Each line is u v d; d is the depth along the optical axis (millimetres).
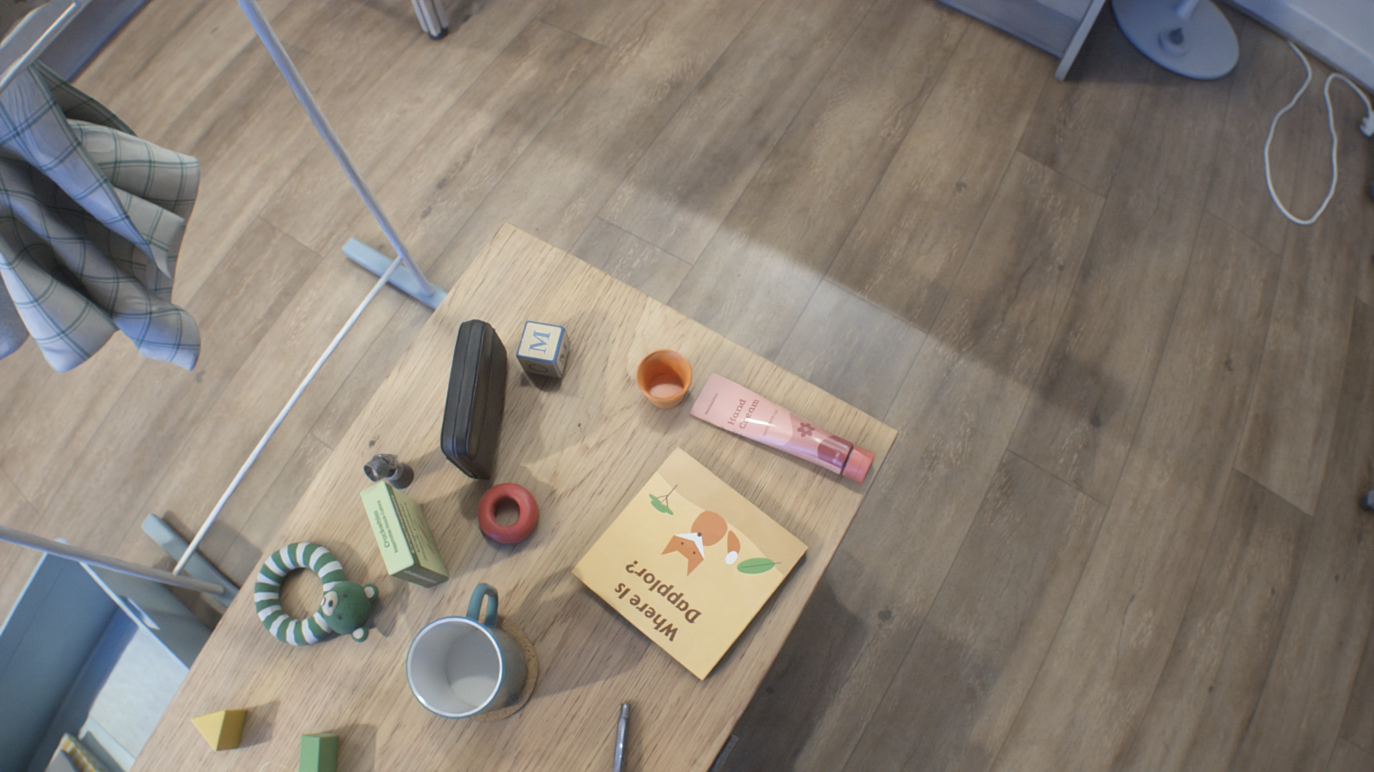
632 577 690
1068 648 1053
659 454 748
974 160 1359
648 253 1305
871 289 1270
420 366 788
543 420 764
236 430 1214
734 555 694
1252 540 1092
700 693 668
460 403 668
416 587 708
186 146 1442
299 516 734
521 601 702
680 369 753
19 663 926
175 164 755
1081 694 1028
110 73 1546
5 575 1125
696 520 706
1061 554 1104
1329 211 1315
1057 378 1205
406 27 1524
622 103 1423
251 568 1131
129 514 1165
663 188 1351
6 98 524
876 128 1388
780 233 1312
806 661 1067
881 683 1051
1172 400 1184
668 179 1357
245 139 1437
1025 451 1164
